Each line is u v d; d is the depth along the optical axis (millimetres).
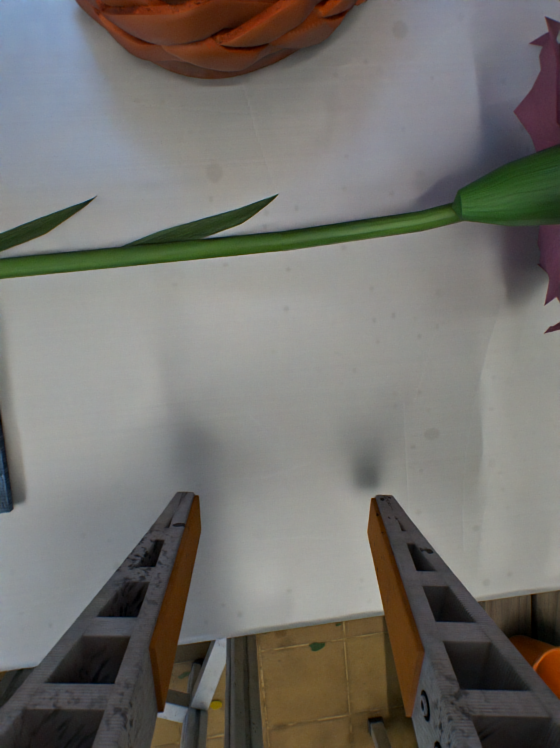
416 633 72
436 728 63
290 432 116
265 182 108
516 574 128
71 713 60
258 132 106
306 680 1092
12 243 101
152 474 114
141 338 110
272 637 1068
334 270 112
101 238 106
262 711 1092
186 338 111
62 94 101
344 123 107
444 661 67
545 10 108
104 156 103
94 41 100
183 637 121
